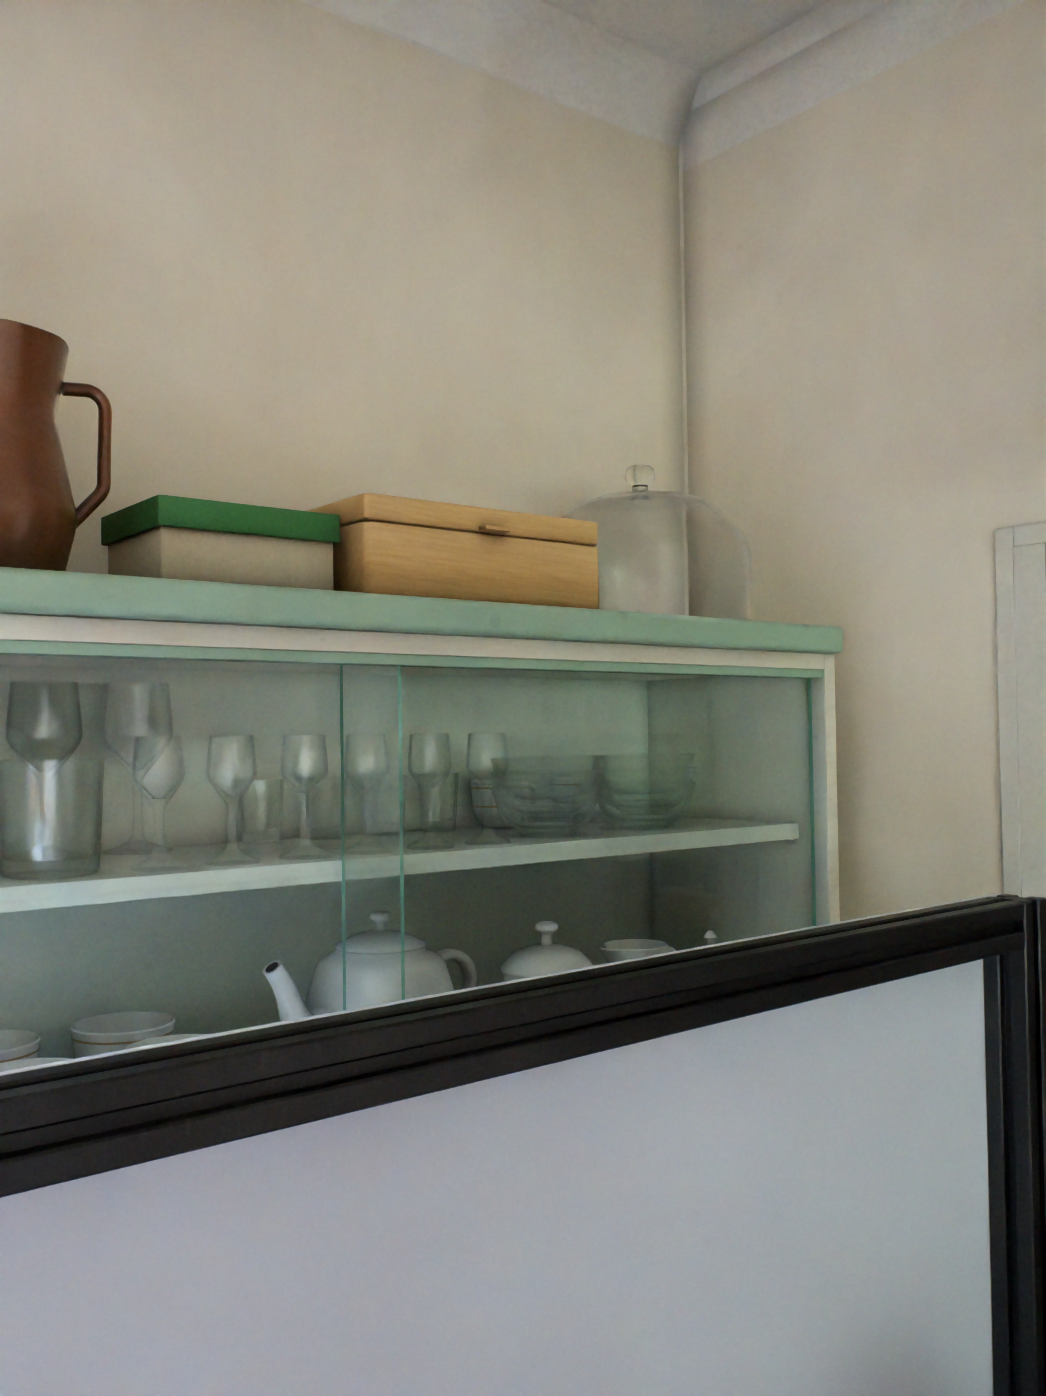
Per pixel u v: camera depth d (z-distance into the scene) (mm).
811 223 1535
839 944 891
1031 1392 1058
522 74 1539
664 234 1687
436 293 1451
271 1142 636
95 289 1203
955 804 1375
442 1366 702
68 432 1183
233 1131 579
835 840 1397
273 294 1320
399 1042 641
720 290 1652
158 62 1249
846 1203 954
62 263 1184
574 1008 722
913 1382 1006
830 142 1513
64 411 1181
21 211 1162
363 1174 672
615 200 1632
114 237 1216
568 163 1584
